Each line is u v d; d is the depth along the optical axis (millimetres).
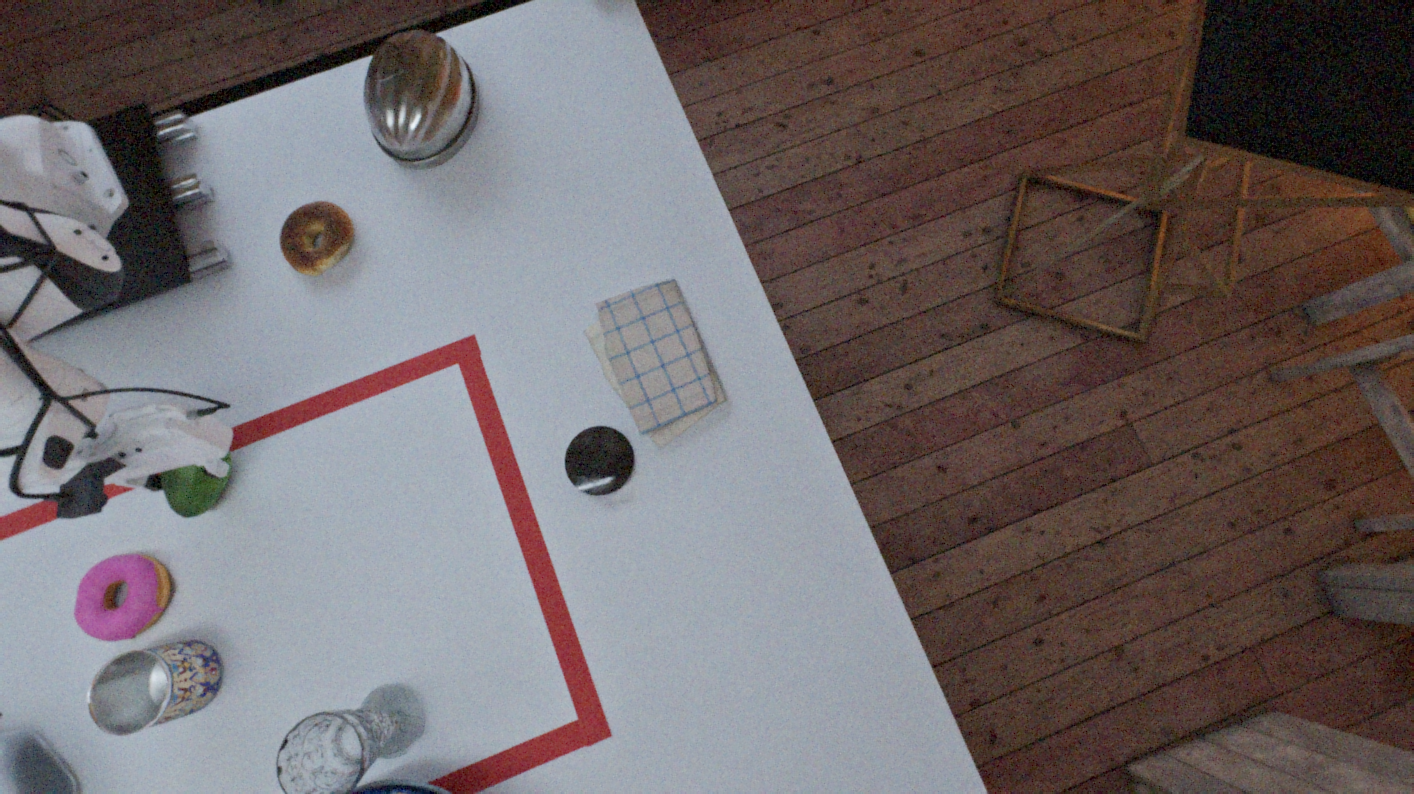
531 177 903
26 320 613
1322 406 1641
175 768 746
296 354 851
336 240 859
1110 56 1863
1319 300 1647
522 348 851
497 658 769
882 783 737
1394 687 1500
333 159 912
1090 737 1482
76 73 1879
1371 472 1605
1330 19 1001
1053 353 1676
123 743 753
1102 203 1766
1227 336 1683
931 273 1726
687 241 881
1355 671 1508
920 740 746
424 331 857
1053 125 1817
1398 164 953
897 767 741
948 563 1567
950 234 1750
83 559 797
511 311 862
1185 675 1516
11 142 766
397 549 797
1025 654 1522
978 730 1487
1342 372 1660
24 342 601
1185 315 1695
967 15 1896
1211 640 1524
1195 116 990
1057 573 1560
